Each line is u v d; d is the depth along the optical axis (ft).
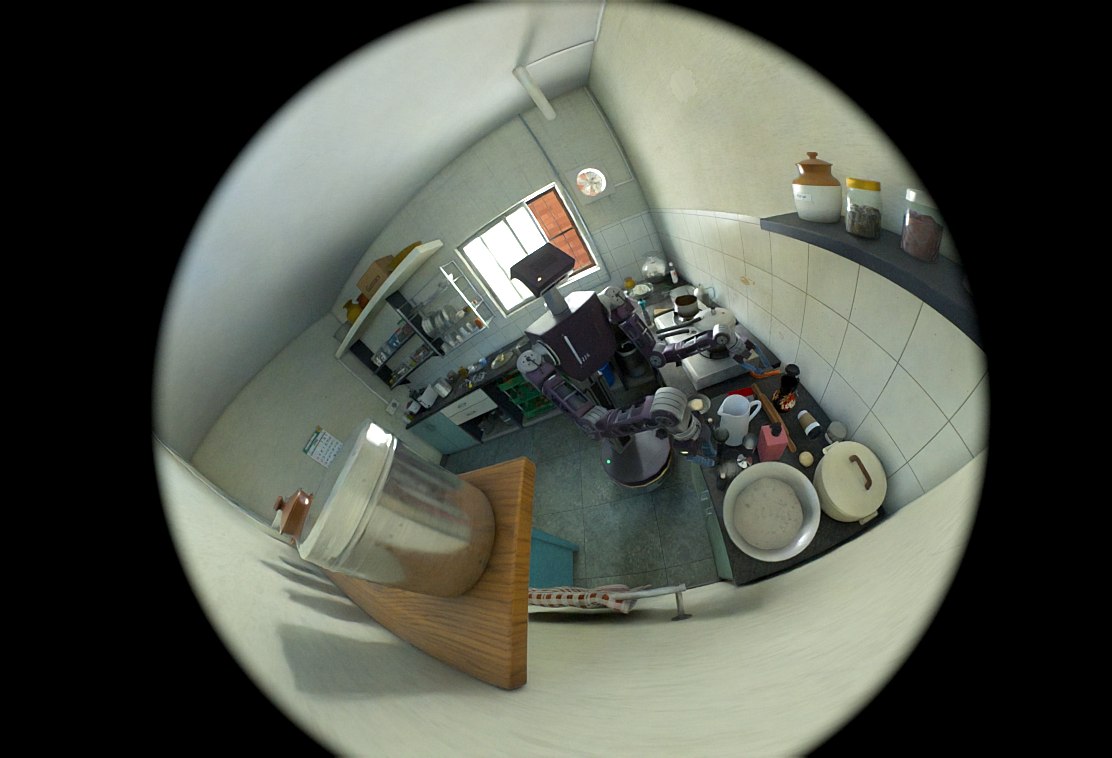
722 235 2.709
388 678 0.193
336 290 5.410
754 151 1.080
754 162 1.197
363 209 3.010
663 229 4.920
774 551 1.501
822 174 0.520
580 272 6.848
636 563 4.295
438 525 0.427
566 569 4.310
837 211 0.627
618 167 4.154
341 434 6.067
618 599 1.199
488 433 9.715
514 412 8.815
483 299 6.989
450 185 4.218
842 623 0.175
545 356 2.699
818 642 0.174
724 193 2.024
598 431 2.160
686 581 3.569
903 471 0.751
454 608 0.459
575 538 5.333
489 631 0.387
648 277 5.819
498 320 7.603
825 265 1.189
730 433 2.300
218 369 1.490
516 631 0.386
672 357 3.013
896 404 0.822
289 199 1.059
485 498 0.642
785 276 1.861
